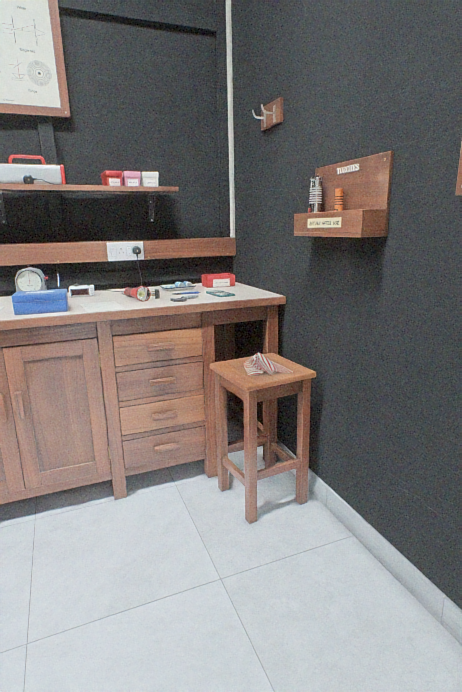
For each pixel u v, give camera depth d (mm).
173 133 2259
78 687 1151
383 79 1275
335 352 1660
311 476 1928
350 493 1678
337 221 1390
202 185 2378
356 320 1518
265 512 1821
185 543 1654
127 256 2194
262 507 1853
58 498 1948
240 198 2315
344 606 1371
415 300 1256
